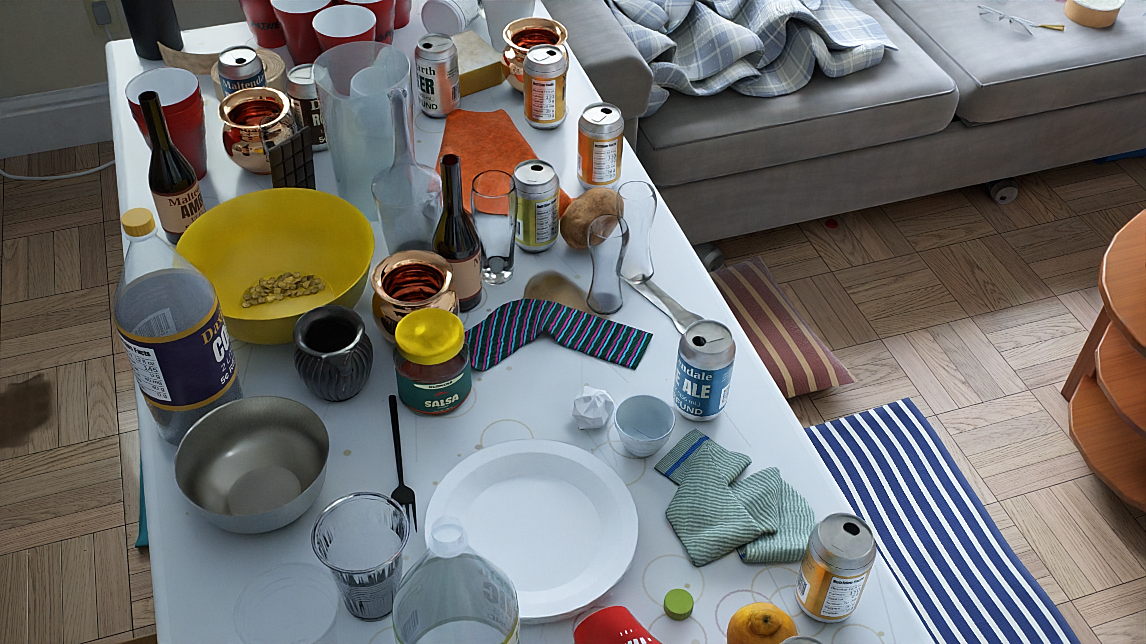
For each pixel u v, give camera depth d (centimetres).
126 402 233.1
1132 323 189.6
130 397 234.1
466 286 145.3
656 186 238.1
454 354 130.6
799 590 116.6
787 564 122.5
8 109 281.4
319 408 136.7
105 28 274.3
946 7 267.9
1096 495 221.2
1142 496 208.9
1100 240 275.1
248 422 129.2
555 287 152.4
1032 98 254.5
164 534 123.7
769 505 125.2
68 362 240.6
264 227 153.2
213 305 121.7
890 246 272.0
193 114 158.3
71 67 280.8
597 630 110.3
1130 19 265.9
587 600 115.8
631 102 219.8
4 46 271.9
